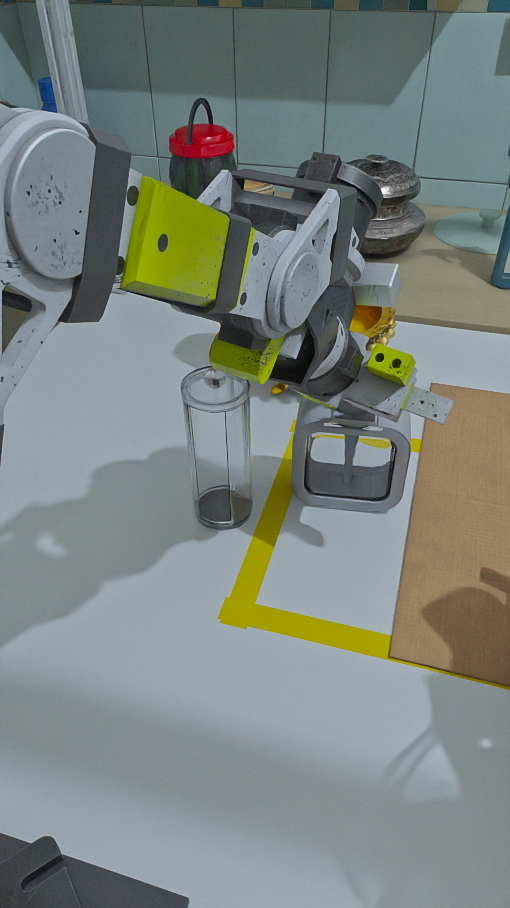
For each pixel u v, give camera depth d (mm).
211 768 488
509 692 531
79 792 477
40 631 581
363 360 523
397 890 428
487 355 910
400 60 1319
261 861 442
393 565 631
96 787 480
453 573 618
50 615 594
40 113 177
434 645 560
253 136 1493
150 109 1521
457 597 597
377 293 513
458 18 1250
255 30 1359
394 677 542
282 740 503
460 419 796
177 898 395
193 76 1449
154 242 238
